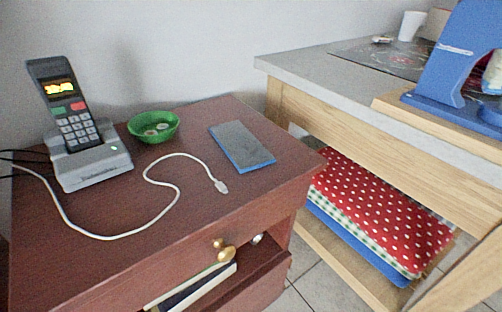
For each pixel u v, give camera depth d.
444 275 0.505
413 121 0.405
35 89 0.436
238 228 0.418
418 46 0.826
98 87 0.493
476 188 0.395
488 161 0.343
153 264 0.307
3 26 0.374
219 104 0.617
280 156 0.461
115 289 0.312
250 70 0.698
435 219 0.700
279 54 0.700
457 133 0.362
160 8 0.486
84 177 0.367
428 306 0.539
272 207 0.453
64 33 0.420
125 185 0.387
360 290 0.714
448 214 0.444
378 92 0.516
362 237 0.725
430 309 0.538
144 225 0.331
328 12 0.762
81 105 0.362
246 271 0.616
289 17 0.683
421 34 0.942
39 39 0.405
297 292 0.960
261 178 0.412
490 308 0.944
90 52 0.455
